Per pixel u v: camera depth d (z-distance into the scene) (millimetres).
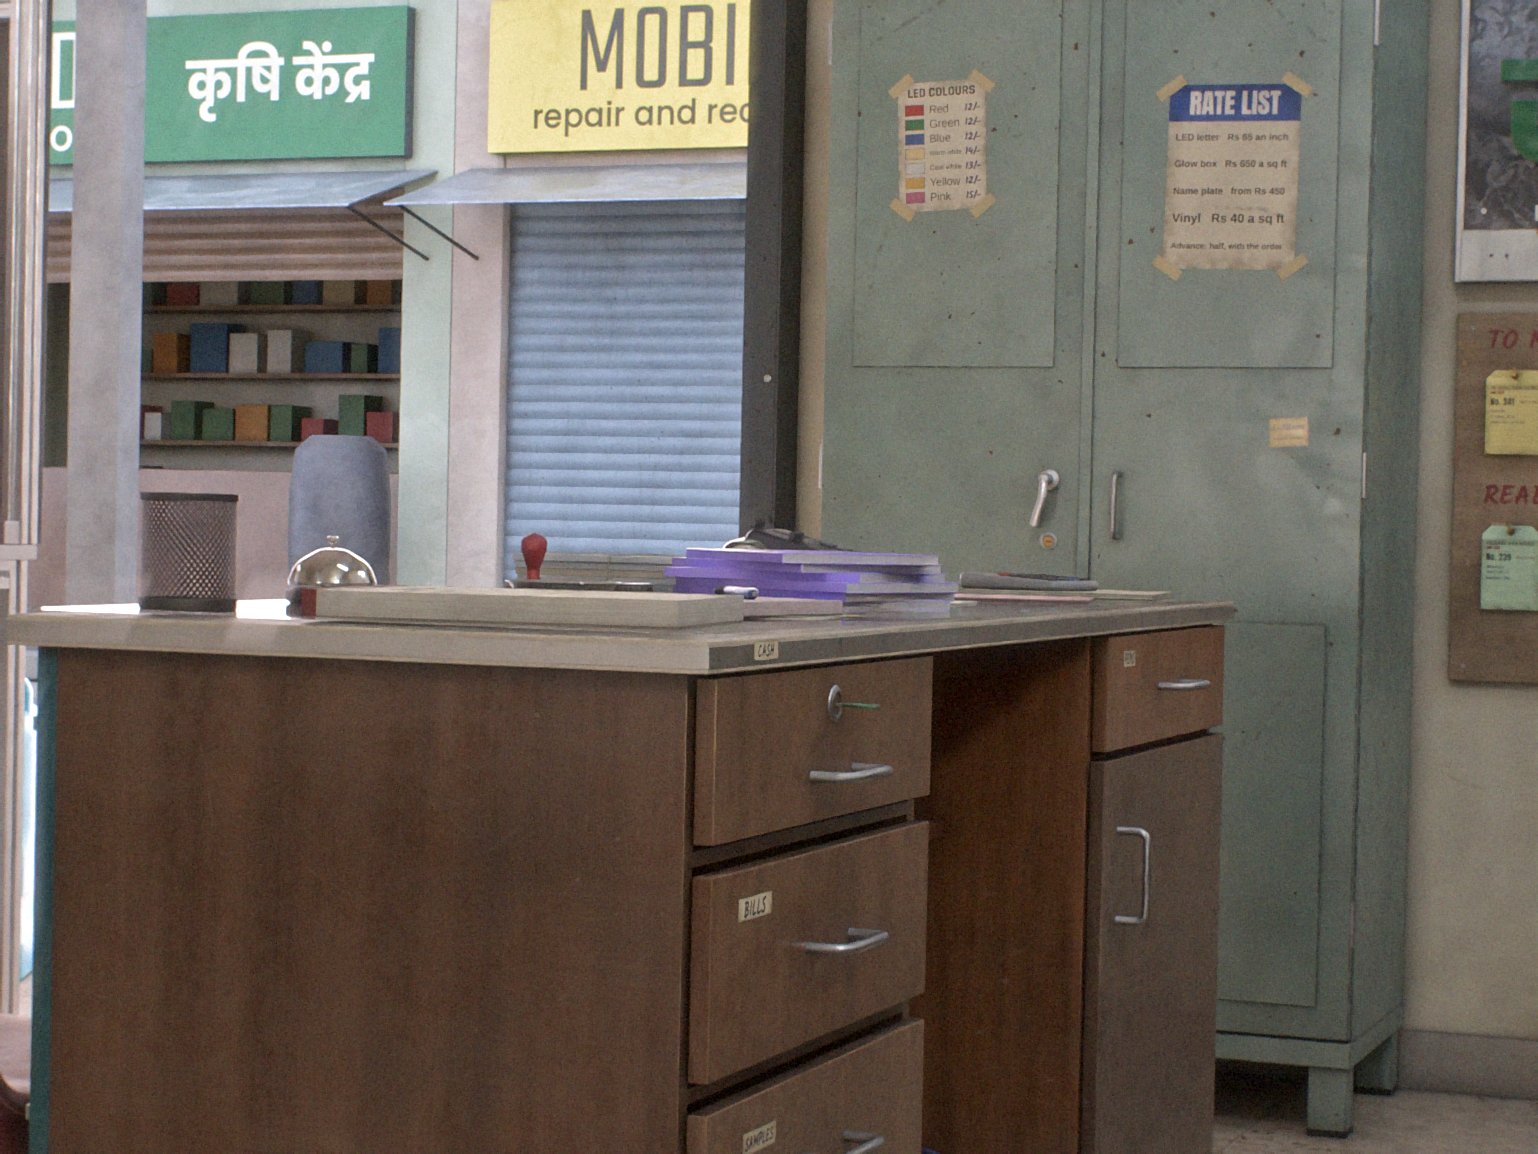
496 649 2340
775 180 5534
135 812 2479
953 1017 3401
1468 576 5171
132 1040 2482
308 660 2419
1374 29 4738
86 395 9525
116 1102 2488
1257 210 4803
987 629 2916
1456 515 5177
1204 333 4837
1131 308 4880
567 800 2336
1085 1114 3355
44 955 2512
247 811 2440
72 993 2503
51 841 2509
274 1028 2433
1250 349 4810
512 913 2355
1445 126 5196
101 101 9494
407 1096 2390
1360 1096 5144
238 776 2443
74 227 9535
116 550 9498
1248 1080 5270
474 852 2366
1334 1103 4786
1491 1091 5174
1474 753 5189
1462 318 5170
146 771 2475
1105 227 4898
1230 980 4831
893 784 2688
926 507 5013
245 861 2441
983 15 4966
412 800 2386
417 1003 2386
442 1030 2378
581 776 2332
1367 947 4888
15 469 4763
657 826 2309
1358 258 4750
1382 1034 5025
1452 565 5180
